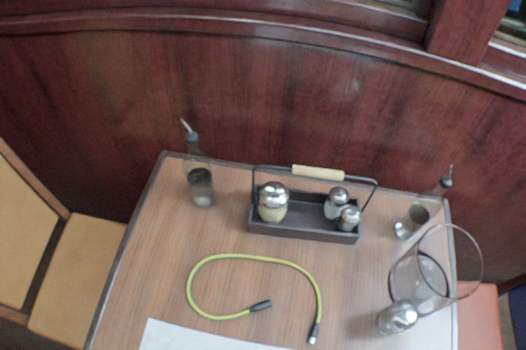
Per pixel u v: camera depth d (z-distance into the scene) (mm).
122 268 621
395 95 625
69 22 592
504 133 619
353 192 754
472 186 794
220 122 796
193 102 756
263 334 558
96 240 941
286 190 635
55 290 828
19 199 764
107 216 1451
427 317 571
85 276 867
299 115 729
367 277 628
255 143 836
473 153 697
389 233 690
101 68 707
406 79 587
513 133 610
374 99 647
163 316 568
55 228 1457
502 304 1262
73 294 828
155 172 769
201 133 842
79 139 971
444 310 578
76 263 889
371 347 540
